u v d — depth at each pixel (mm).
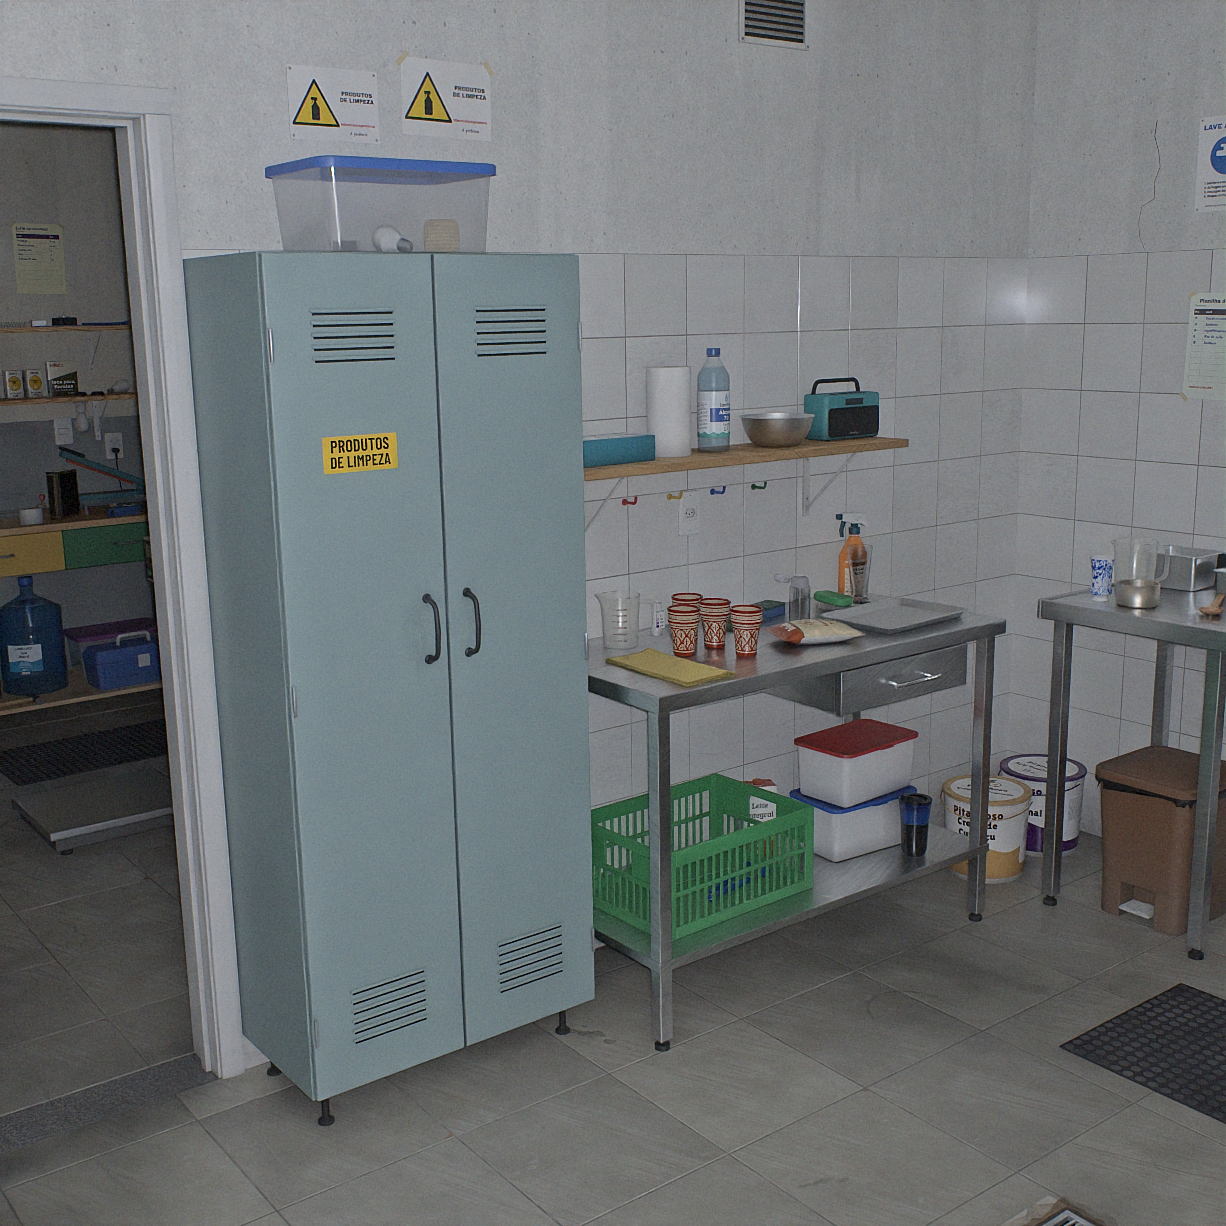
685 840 3843
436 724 2971
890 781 3880
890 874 3730
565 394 3039
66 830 4544
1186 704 4266
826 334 4008
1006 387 4524
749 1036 3364
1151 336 4189
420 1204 2753
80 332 6367
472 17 3195
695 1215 2704
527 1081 3187
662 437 3539
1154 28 4053
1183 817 3765
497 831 3110
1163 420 4197
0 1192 2816
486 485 2955
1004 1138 2933
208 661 3039
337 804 2859
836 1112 3040
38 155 6147
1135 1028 3357
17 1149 2961
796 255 3894
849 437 3918
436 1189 2799
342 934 2913
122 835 4677
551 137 3368
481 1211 2728
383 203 3134
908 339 4215
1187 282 4077
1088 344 4360
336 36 3010
